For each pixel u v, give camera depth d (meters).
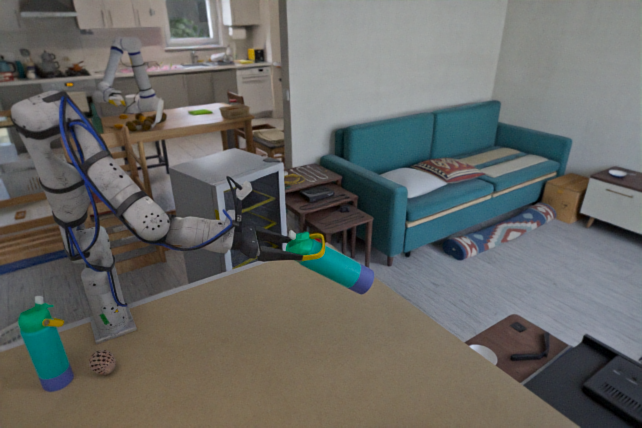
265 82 6.886
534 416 1.024
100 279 1.199
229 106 4.065
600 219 3.375
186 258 2.657
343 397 1.078
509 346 1.719
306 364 1.178
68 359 1.202
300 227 2.734
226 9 6.533
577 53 3.604
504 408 1.045
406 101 3.737
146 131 3.535
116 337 1.281
